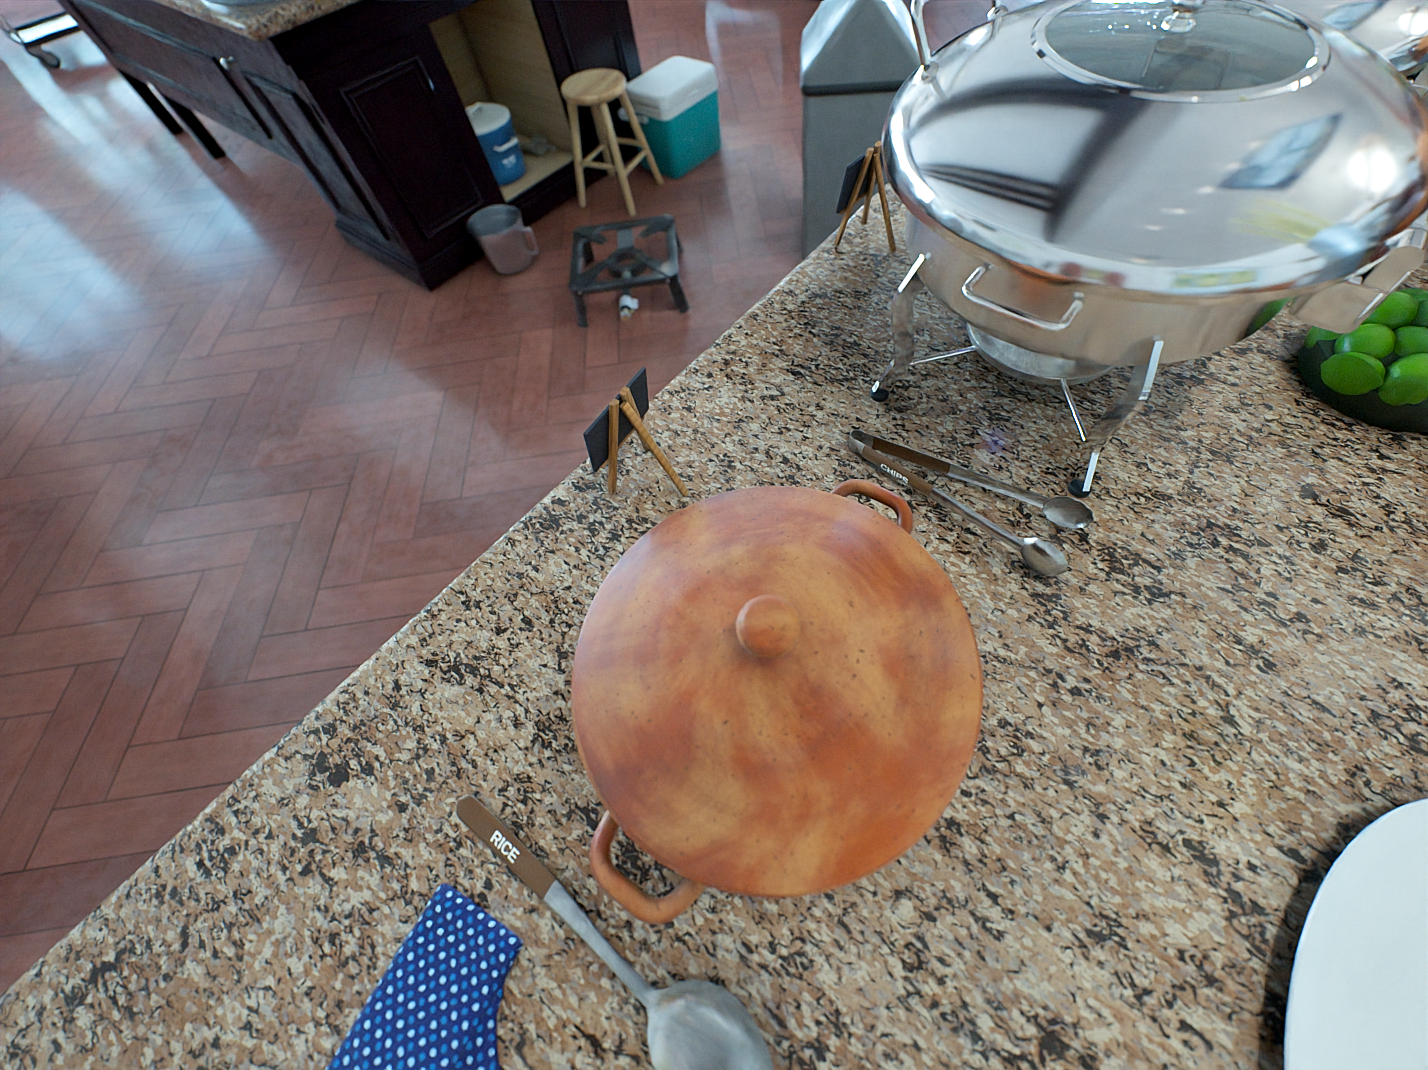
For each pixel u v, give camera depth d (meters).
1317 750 0.455
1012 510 0.590
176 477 1.938
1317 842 0.423
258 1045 0.404
